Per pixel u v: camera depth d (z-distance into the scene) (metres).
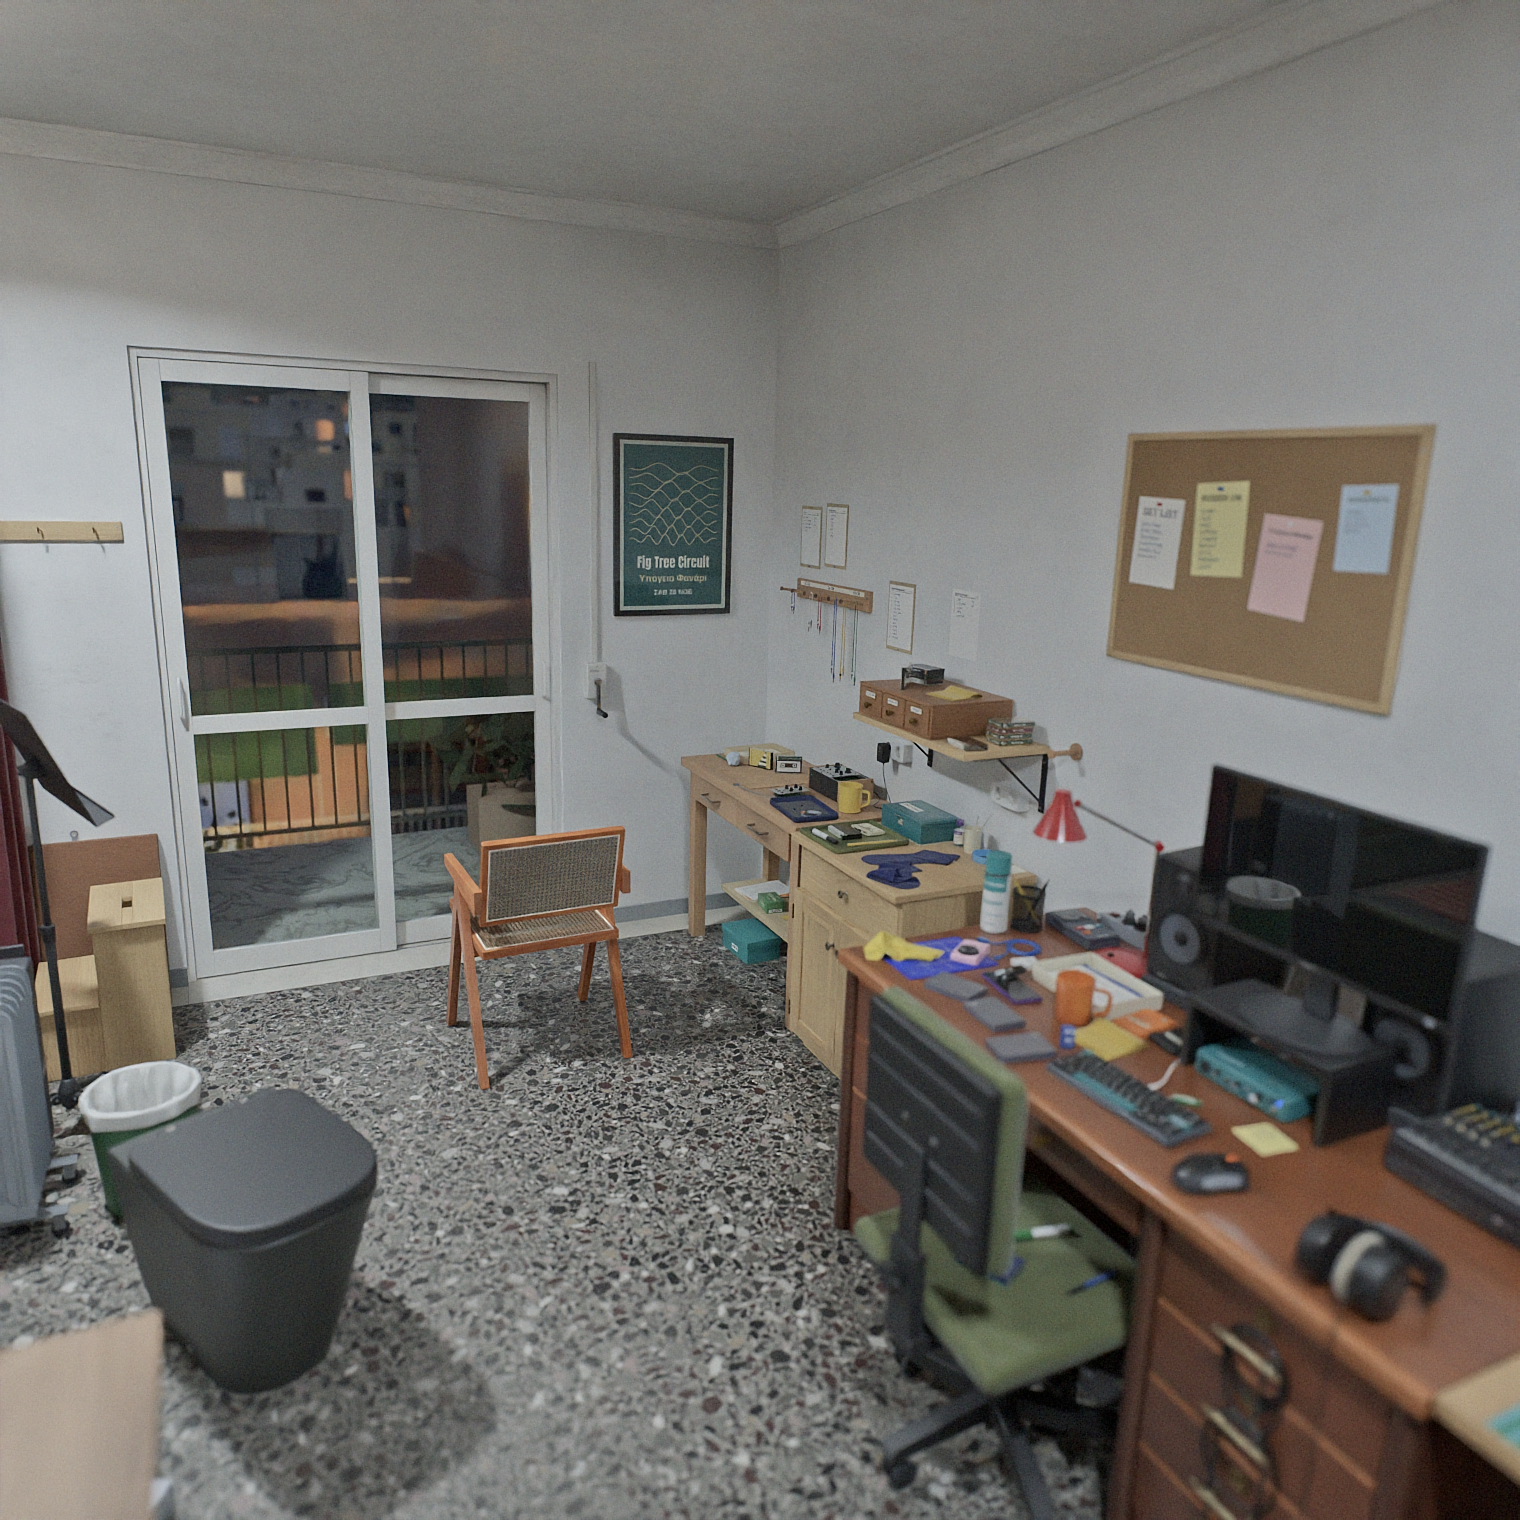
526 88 2.905
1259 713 2.554
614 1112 3.370
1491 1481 1.576
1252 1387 1.701
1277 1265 1.652
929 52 2.585
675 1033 3.858
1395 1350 1.494
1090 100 2.809
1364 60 2.211
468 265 3.974
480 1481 2.126
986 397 3.352
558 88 2.898
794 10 2.375
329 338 3.838
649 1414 2.289
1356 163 2.243
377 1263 2.701
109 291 3.545
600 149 3.431
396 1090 3.455
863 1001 2.688
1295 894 2.049
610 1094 3.467
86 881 3.819
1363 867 1.921
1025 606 3.264
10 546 3.583
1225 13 2.328
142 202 3.530
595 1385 2.358
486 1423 2.256
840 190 3.833
